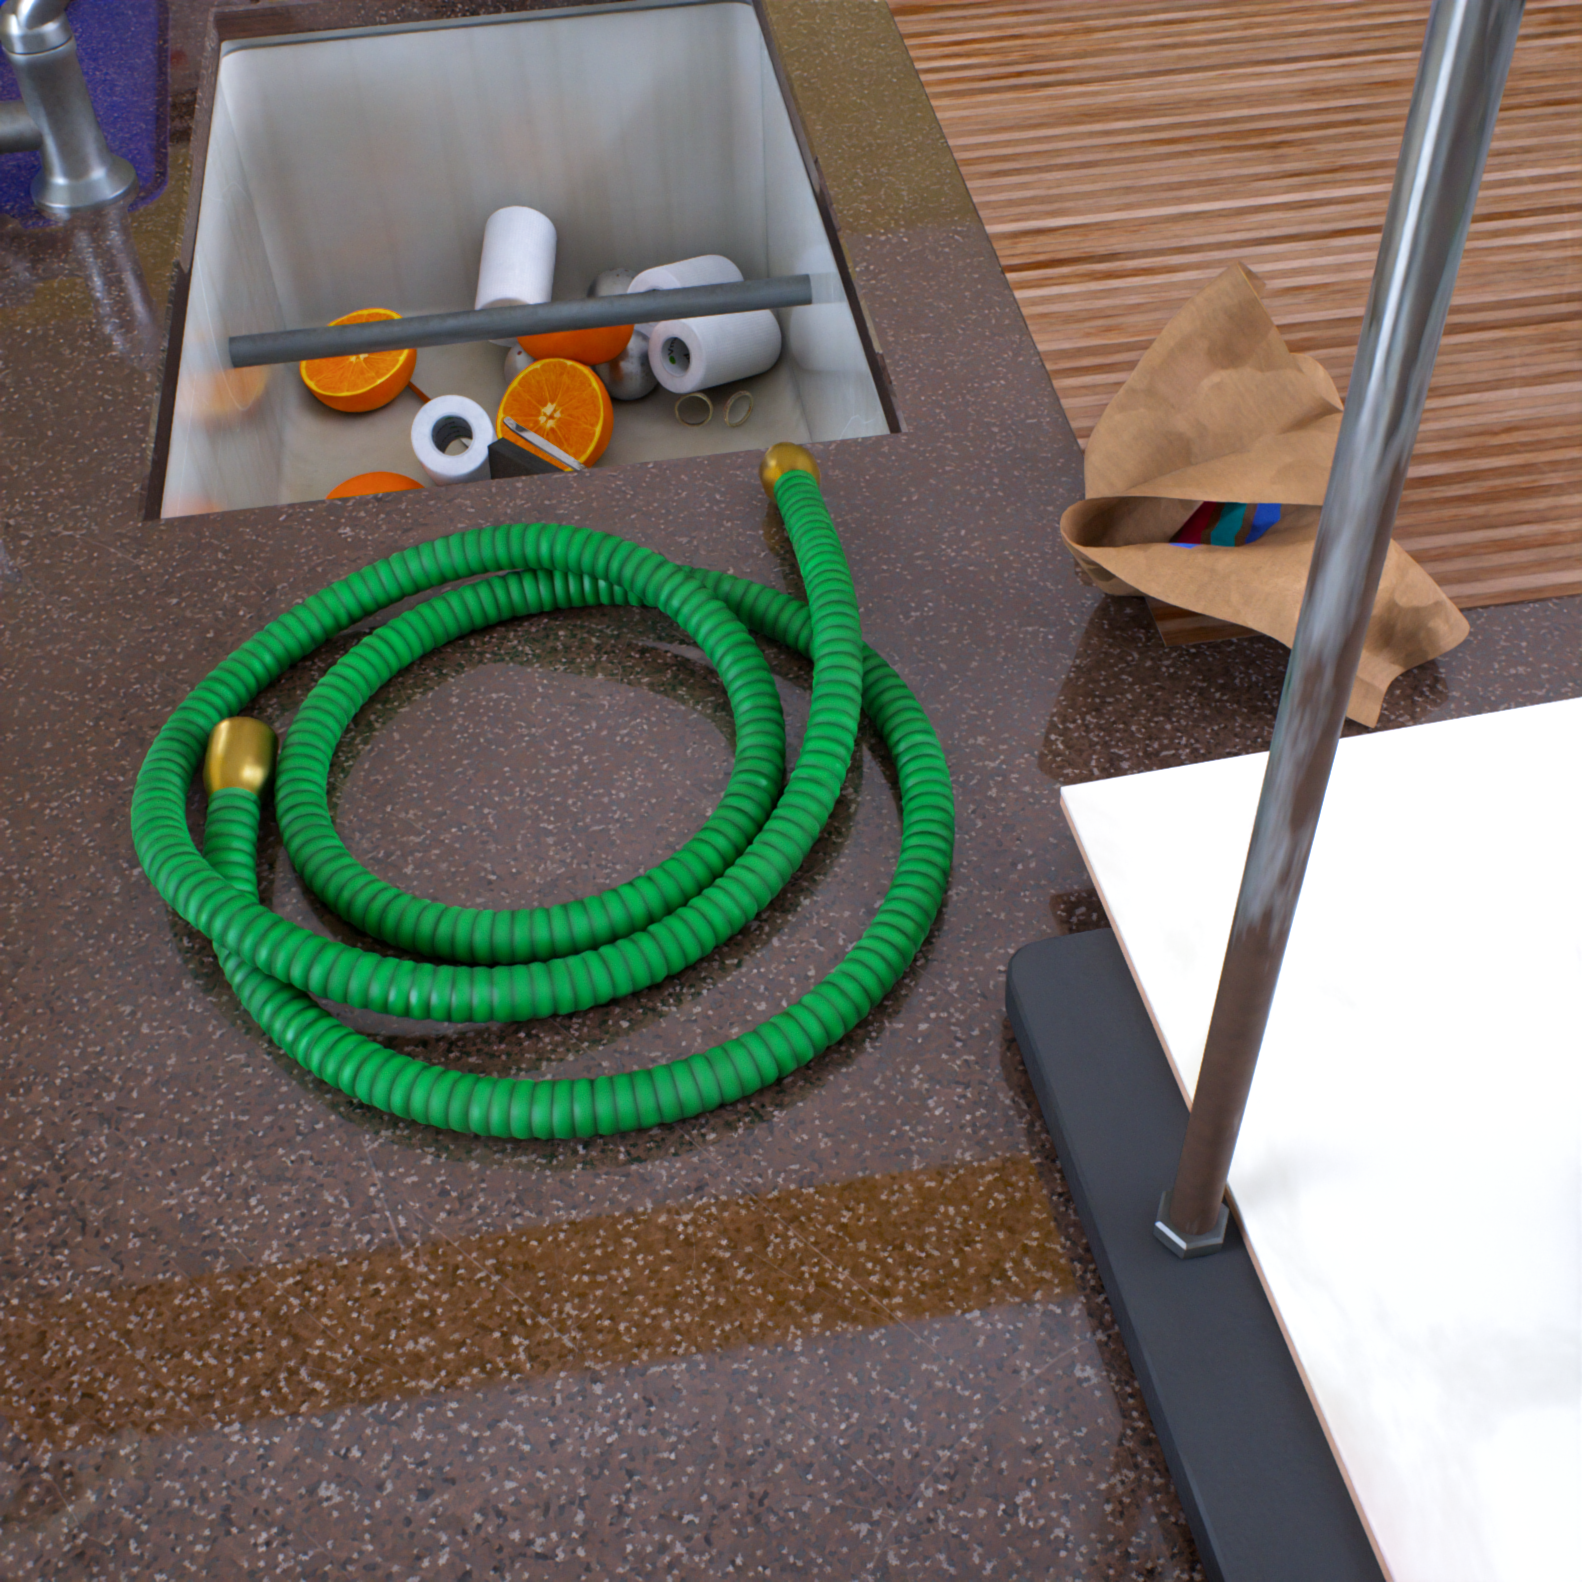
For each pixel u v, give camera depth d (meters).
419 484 1.062
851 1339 0.487
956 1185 0.517
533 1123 0.521
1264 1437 0.442
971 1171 0.520
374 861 0.606
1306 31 0.986
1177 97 0.940
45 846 0.615
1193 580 0.612
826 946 0.576
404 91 1.102
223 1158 0.530
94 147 0.892
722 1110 0.536
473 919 0.566
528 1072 0.547
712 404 1.145
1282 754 0.352
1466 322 0.796
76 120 0.879
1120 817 0.570
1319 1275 0.463
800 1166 0.523
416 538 0.719
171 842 0.573
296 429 1.130
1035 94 0.947
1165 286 0.822
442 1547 0.453
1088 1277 0.497
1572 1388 0.441
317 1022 0.541
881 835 0.607
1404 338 0.284
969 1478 0.460
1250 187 0.878
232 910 0.549
